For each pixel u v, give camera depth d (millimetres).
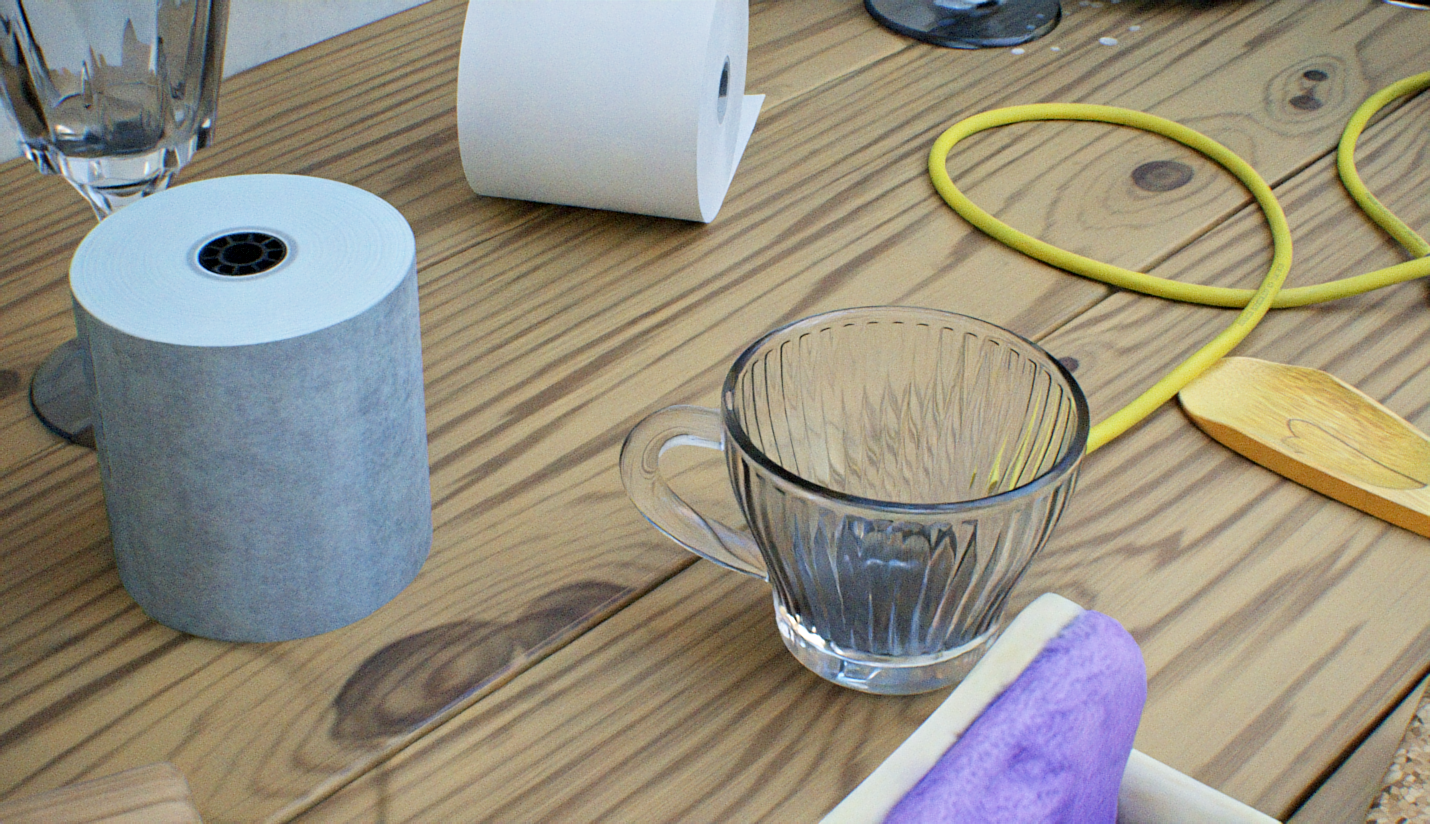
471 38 614
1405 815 408
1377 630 502
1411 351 608
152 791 360
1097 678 338
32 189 663
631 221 655
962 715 331
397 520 491
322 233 482
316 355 450
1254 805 452
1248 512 540
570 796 449
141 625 489
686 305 615
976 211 656
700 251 641
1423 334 616
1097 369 594
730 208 664
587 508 533
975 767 320
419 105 718
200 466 458
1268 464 555
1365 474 551
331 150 689
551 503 534
